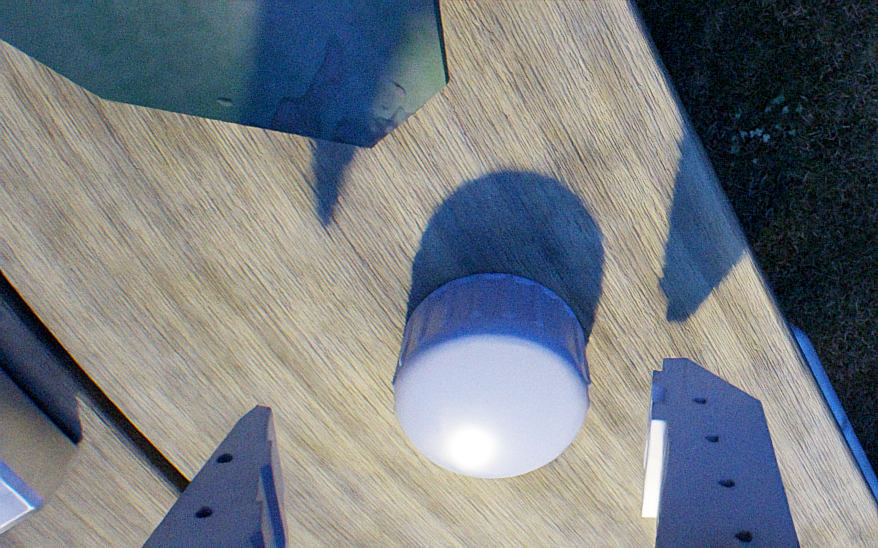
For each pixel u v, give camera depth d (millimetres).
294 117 76
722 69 1002
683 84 974
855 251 1165
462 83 102
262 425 78
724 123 1006
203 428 102
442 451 100
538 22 103
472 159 106
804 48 1023
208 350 99
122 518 100
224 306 98
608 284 120
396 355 111
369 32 77
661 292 124
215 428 103
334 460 112
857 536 163
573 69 107
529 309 106
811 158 1094
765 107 1036
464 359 97
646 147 115
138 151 87
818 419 146
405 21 76
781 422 143
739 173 1047
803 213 1106
